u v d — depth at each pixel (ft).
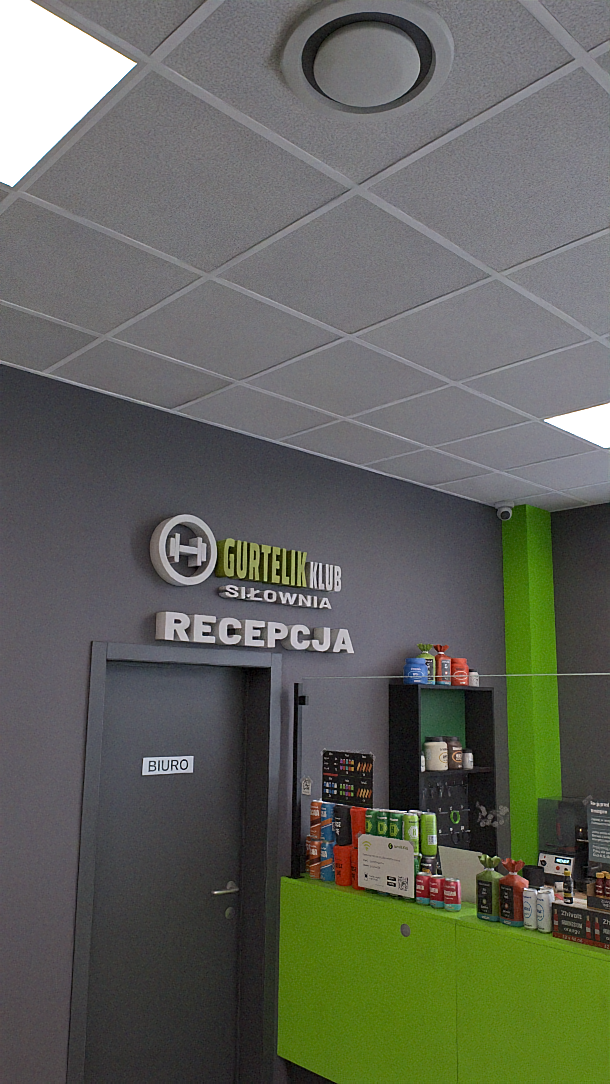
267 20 5.014
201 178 6.575
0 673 9.779
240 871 12.371
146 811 11.451
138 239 7.471
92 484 10.948
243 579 12.374
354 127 5.956
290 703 12.817
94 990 10.593
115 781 11.189
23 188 6.716
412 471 14.862
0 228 7.318
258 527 12.835
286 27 5.066
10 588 9.998
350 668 13.819
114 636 10.881
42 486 10.456
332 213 7.025
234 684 12.778
